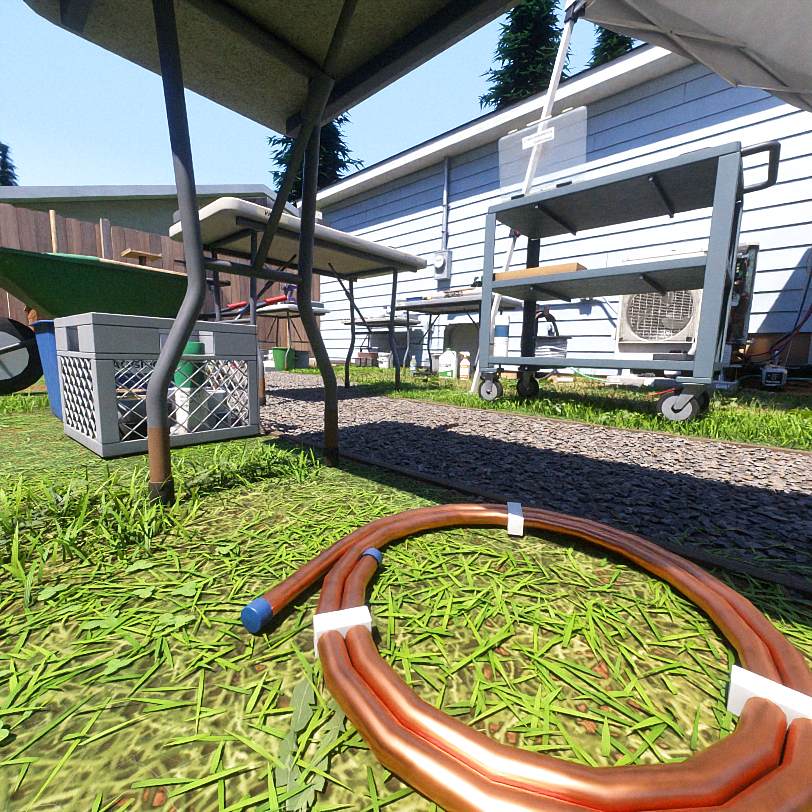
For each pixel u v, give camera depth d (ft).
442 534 1.576
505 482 2.235
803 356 10.641
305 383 8.962
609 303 13.488
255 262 1.946
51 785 0.637
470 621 1.045
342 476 2.286
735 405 5.879
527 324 6.867
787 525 1.724
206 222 4.794
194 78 2.253
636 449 3.179
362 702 0.723
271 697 0.801
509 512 1.610
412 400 6.046
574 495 2.081
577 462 2.762
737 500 2.078
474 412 4.978
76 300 5.428
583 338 14.384
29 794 0.624
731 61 7.348
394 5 1.748
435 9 1.762
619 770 0.614
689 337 10.693
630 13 6.445
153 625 0.996
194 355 2.816
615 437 3.665
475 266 17.156
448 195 17.791
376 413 4.735
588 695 0.830
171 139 1.657
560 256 14.677
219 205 4.383
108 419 2.454
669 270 4.194
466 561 1.358
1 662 0.882
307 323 2.228
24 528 1.451
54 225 9.279
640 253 12.955
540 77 56.968
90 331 2.374
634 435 3.745
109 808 0.608
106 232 16.367
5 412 4.014
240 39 1.961
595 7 6.230
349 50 2.014
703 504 2.017
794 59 7.769
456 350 13.756
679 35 6.745
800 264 10.486
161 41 1.585
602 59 80.431
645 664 0.932
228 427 3.298
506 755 0.632
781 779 0.607
